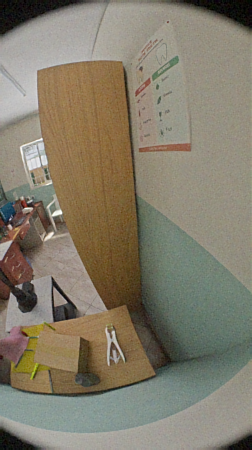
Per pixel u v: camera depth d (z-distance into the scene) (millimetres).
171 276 510
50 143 389
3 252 1193
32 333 528
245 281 187
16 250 1474
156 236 559
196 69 110
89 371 398
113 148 489
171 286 530
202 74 110
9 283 649
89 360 449
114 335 558
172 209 389
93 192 562
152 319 1079
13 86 571
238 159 150
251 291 173
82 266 1993
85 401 180
